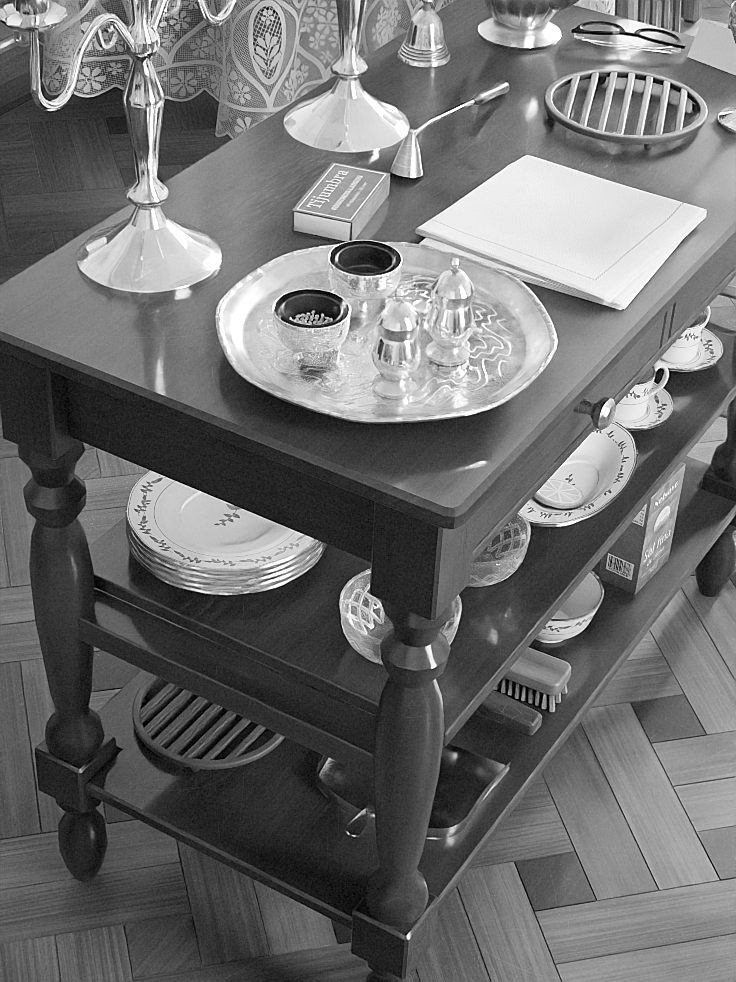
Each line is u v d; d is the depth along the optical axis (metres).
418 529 1.458
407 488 1.418
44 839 2.111
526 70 2.071
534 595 1.834
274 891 2.063
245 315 1.584
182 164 3.508
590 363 1.576
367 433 1.477
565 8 2.084
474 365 1.536
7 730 2.252
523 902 2.064
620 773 2.235
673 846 2.142
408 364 1.468
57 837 2.115
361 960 1.989
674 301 1.695
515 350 1.557
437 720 1.611
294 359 1.525
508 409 1.513
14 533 2.567
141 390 1.517
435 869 1.850
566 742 2.275
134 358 1.553
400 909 1.748
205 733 1.975
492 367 1.534
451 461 1.450
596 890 2.083
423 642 1.551
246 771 1.950
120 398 1.532
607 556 2.212
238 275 1.673
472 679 1.729
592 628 2.162
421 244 1.727
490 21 2.150
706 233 1.775
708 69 2.095
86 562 1.782
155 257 1.644
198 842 1.870
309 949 1.999
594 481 1.985
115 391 1.531
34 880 2.061
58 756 1.922
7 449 2.729
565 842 2.140
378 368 1.476
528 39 2.117
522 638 1.780
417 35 2.057
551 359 1.528
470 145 1.910
